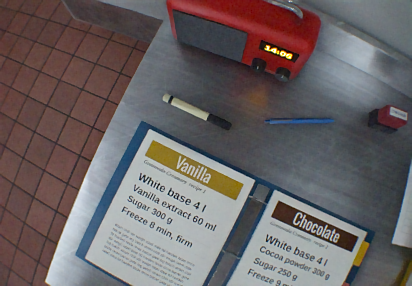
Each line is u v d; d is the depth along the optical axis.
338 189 0.553
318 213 0.531
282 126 0.579
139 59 1.582
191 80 0.599
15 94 1.559
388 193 0.548
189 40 0.566
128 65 1.576
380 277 0.512
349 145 0.570
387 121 0.517
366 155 0.565
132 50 1.597
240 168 0.564
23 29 1.651
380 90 0.593
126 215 0.541
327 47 0.588
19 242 1.390
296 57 0.479
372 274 0.514
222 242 0.530
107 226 0.537
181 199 0.546
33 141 1.501
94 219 0.545
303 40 0.449
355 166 0.561
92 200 0.555
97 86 1.556
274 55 0.504
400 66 0.511
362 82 0.596
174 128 0.581
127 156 0.568
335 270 0.508
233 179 0.552
